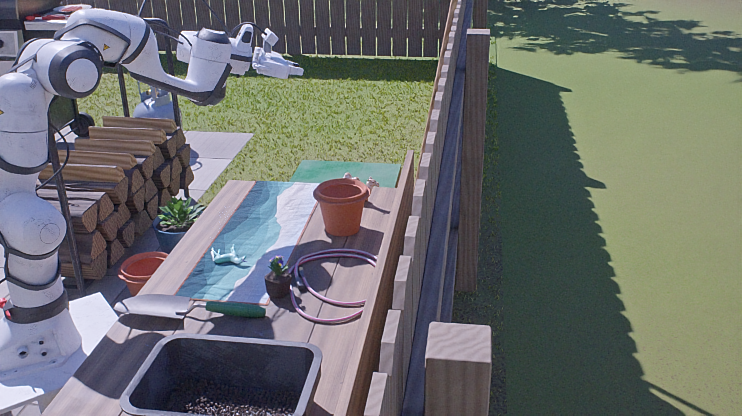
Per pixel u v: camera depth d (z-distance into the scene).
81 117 5.134
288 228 1.934
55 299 1.629
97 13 1.555
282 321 1.550
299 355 1.307
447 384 1.012
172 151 3.881
